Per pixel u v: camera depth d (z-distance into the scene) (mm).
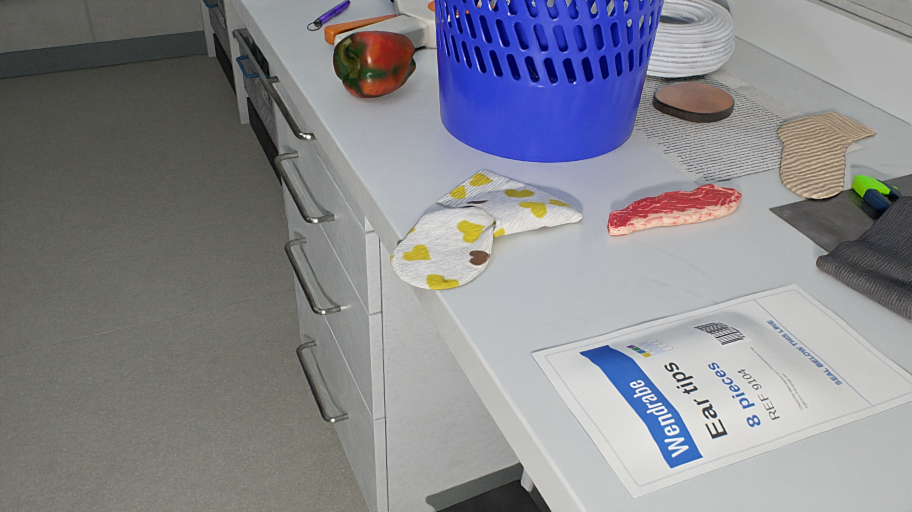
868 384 540
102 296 2022
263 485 1558
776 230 696
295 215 1414
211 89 3070
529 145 774
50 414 1693
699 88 917
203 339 1900
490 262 646
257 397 1750
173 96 3009
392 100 895
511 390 528
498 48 723
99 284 2061
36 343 1872
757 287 628
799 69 1004
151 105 2940
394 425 1189
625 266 646
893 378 545
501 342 566
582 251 662
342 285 1168
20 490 1533
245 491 1545
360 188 758
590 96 746
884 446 497
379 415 1166
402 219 694
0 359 1825
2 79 3093
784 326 588
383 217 705
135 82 3105
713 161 796
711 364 536
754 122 872
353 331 1165
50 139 2702
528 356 555
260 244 2229
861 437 502
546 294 613
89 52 3171
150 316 1963
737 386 520
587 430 498
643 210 698
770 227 700
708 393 514
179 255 2175
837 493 466
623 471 474
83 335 1900
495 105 760
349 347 1217
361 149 798
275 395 1756
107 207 2363
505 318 588
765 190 753
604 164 786
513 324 583
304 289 1250
